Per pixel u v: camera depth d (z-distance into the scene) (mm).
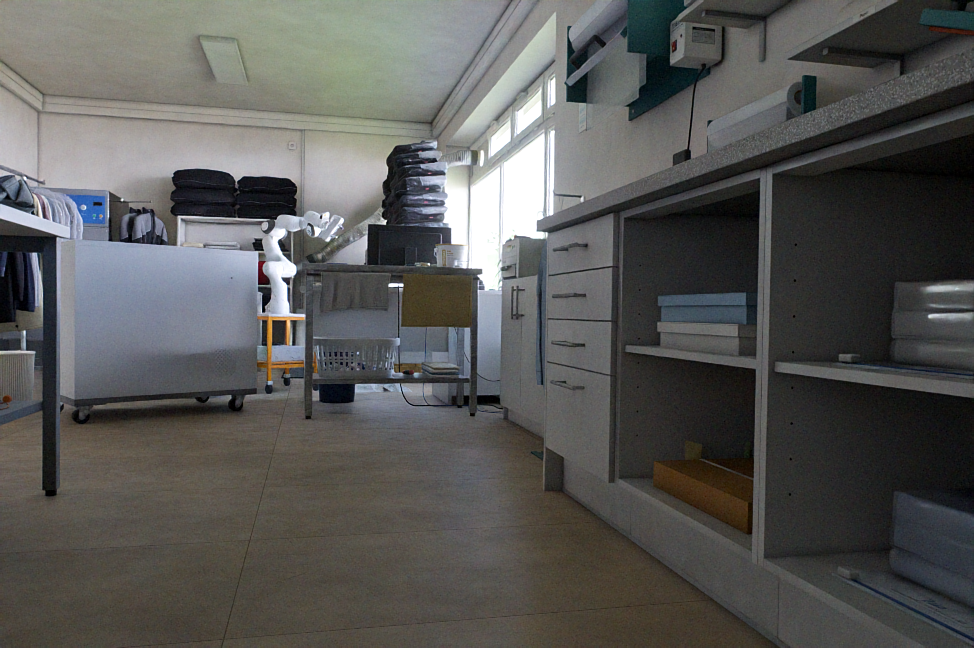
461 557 1833
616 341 1985
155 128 8270
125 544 1894
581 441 2187
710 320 1619
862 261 1373
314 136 8623
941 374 1043
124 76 7281
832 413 1366
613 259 1977
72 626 1405
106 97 8022
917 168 1355
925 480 1416
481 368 4870
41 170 8020
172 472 2729
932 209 1406
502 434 3692
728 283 2033
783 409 1343
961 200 1420
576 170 4215
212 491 2455
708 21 2506
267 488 2508
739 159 1320
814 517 1363
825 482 1366
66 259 3839
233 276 4295
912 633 1029
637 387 1979
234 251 4294
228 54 6480
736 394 2047
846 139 1143
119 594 1564
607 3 2929
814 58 1920
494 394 4894
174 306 4071
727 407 2041
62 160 8065
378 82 7349
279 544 1913
